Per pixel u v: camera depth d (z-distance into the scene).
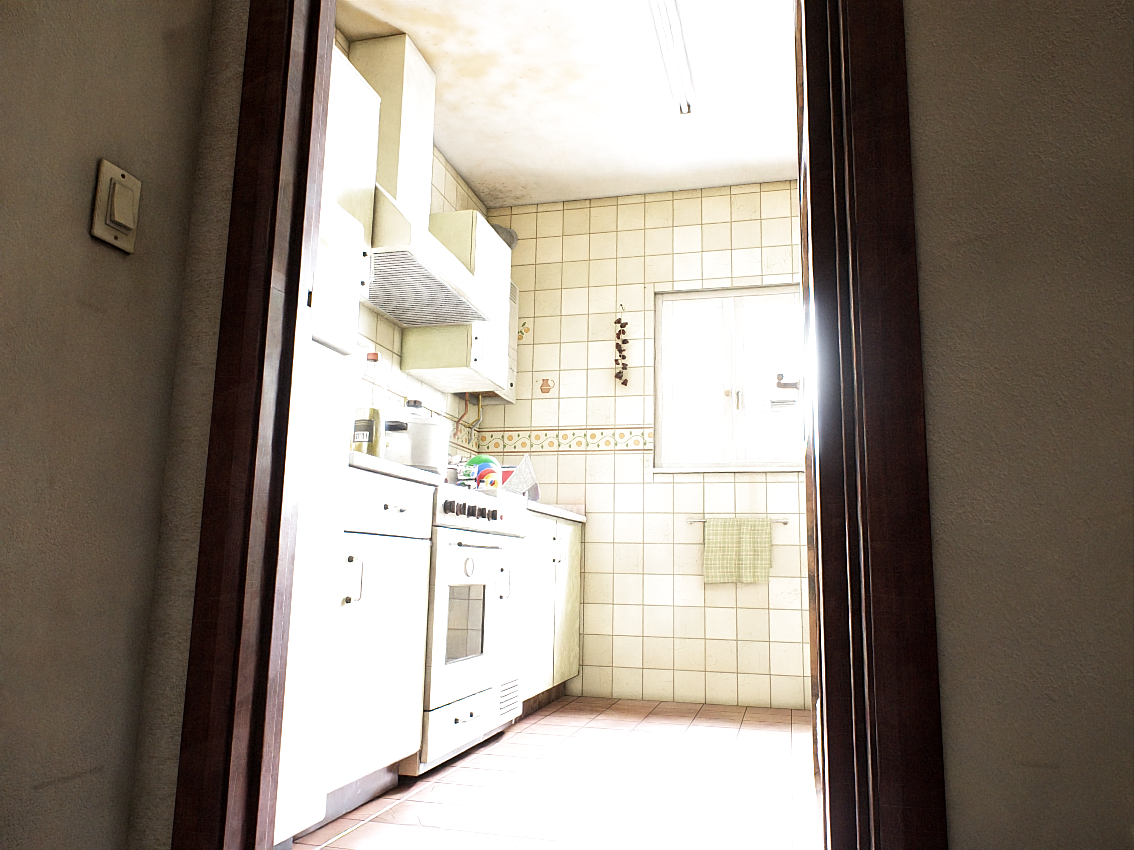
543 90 3.540
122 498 1.177
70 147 1.105
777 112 3.671
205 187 1.330
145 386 1.225
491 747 2.909
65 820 1.073
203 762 1.147
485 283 3.718
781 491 4.045
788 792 2.392
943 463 0.984
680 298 4.376
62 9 1.098
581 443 4.340
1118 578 0.919
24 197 1.036
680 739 3.122
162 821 1.162
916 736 0.931
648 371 4.315
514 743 2.986
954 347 1.003
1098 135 1.002
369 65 3.192
